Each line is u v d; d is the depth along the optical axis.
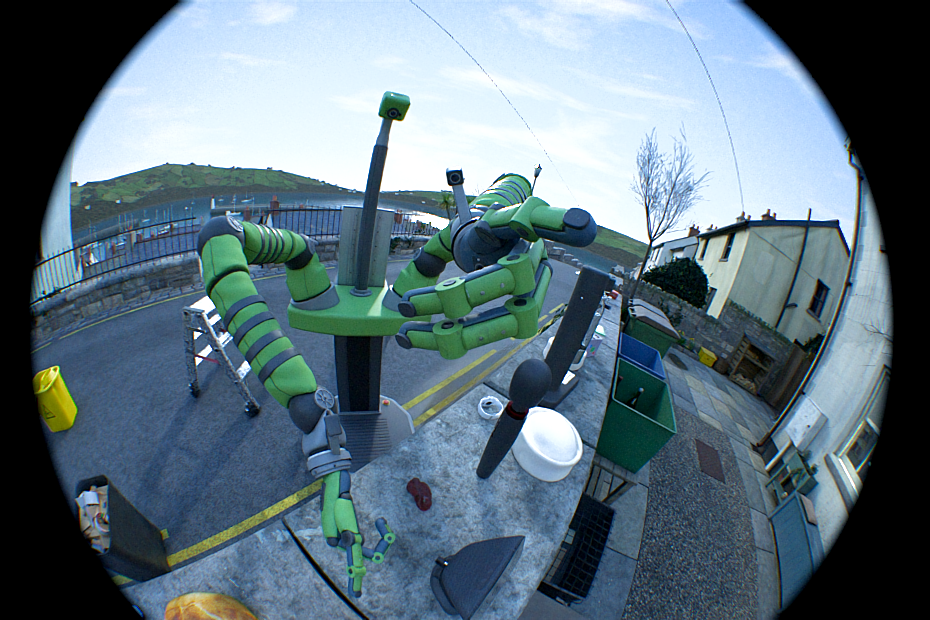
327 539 0.210
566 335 0.681
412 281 0.855
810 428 0.814
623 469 1.022
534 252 0.125
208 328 1.004
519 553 0.263
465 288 0.108
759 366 3.590
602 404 0.810
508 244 0.166
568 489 0.483
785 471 1.014
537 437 0.521
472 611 0.159
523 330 0.118
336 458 0.278
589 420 0.721
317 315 0.736
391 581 0.257
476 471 0.491
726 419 2.421
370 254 0.881
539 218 0.101
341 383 1.219
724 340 4.280
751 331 3.707
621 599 0.663
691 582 0.607
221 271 0.266
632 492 1.387
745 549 0.621
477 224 0.146
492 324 0.114
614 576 0.812
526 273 0.110
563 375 0.735
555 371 0.727
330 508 0.231
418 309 0.117
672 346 4.882
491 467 0.453
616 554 0.948
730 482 1.352
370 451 1.159
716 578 0.538
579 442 0.533
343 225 0.871
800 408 1.114
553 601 0.522
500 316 0.116
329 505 0.234
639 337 2.062
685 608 0.449
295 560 0.233
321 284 0.746
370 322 0.804
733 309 3.990
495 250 0.180
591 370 1.019
